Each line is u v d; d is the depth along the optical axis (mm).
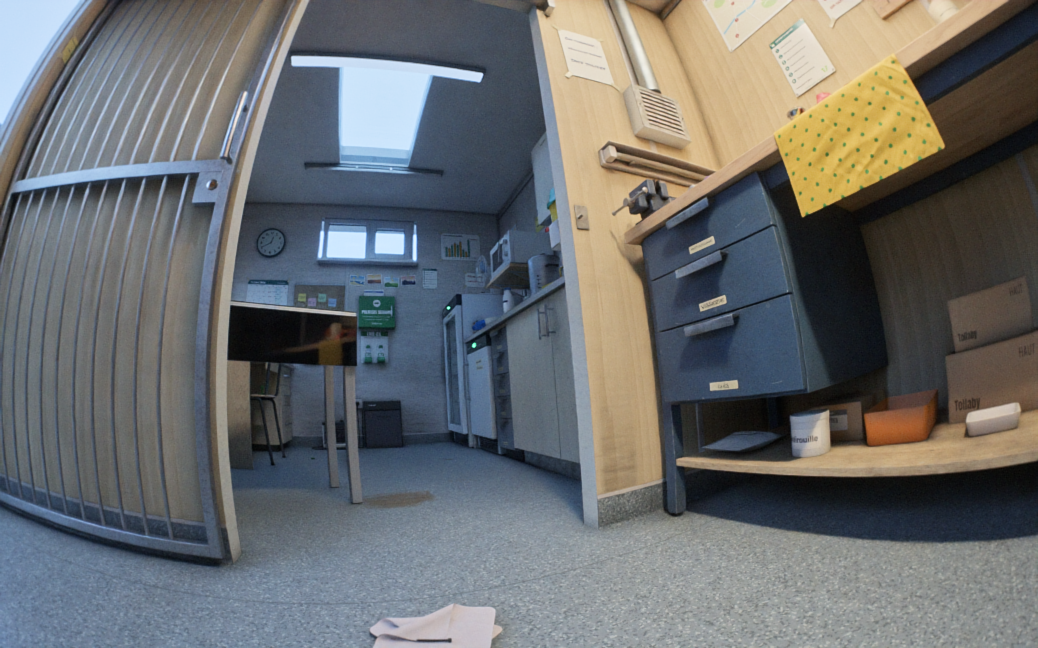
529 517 1192
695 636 418
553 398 1840
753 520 831
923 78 367
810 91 1087
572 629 507
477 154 3275
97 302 644
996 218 500
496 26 1951
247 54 960
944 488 513
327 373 1757
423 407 3698
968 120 418
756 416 1315
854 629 278
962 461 325
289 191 3452
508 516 1218
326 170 3120
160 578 480
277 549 815
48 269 601
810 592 424
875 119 458
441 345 3903
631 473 1079
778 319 731
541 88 1413
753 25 1260
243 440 1930
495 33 2004
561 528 1054
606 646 443
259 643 389
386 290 3839
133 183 760
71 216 657
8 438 427
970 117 406
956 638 122
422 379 3760
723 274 882
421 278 3991
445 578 741
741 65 1379
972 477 466
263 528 961
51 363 567
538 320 1917
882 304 911
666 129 1421
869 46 797
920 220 763
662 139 1440
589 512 1055
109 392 640
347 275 3732
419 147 3091
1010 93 267
